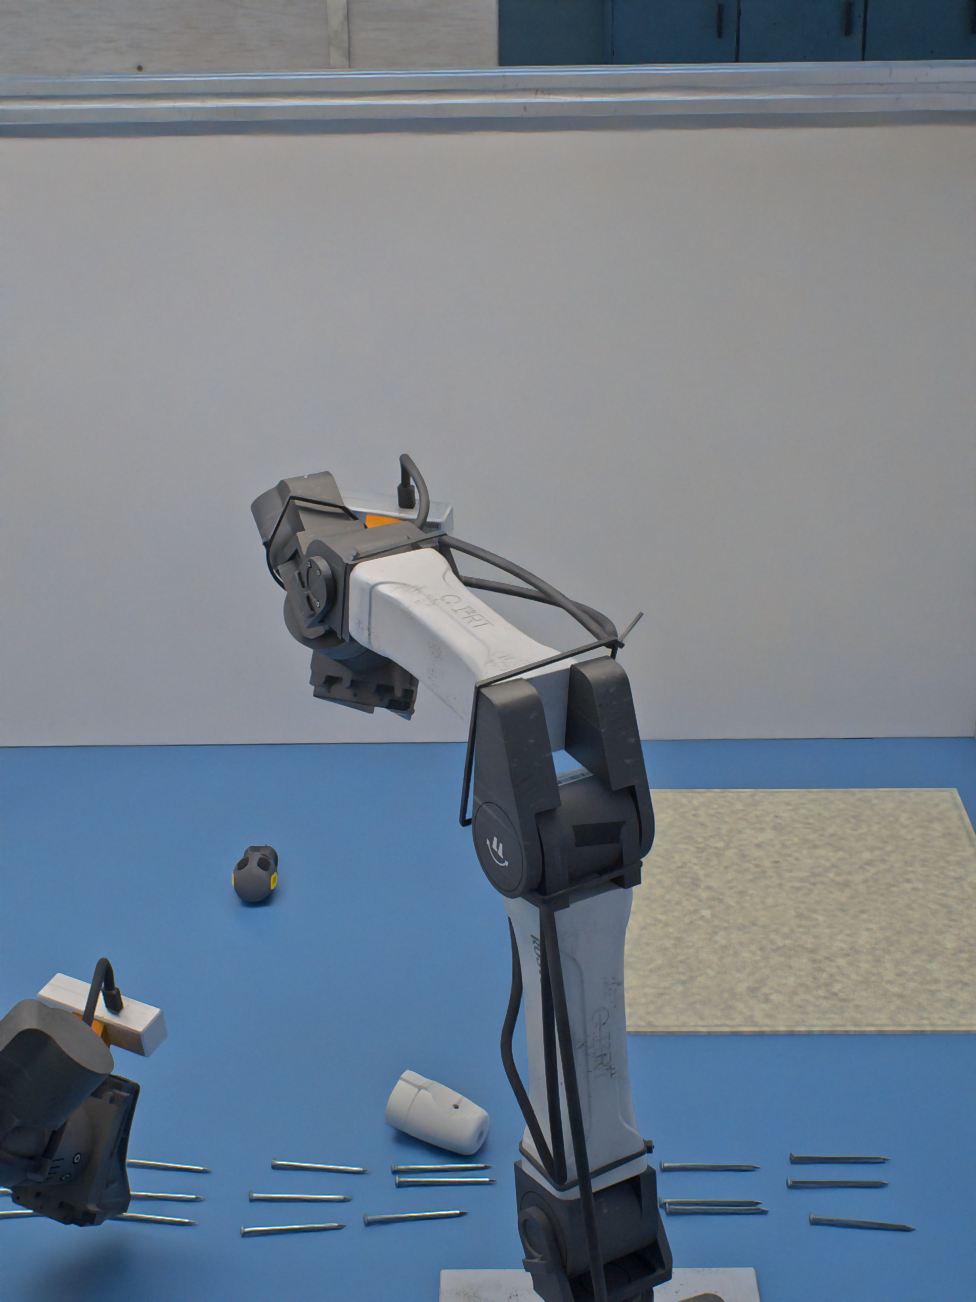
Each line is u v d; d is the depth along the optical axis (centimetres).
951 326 209.7
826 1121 163.4
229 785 218.7
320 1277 147.5
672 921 191.0
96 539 219.0
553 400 212.9
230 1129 163.6
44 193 205.4
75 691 225.6
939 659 223.3
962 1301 144.2
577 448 214.8
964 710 225.5
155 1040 143.1
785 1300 144.5
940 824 207.5
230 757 224.8
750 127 202.4
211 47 213.8
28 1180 137.8
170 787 218.5
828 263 207.4
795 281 208.1
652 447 214.7
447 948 188.0
